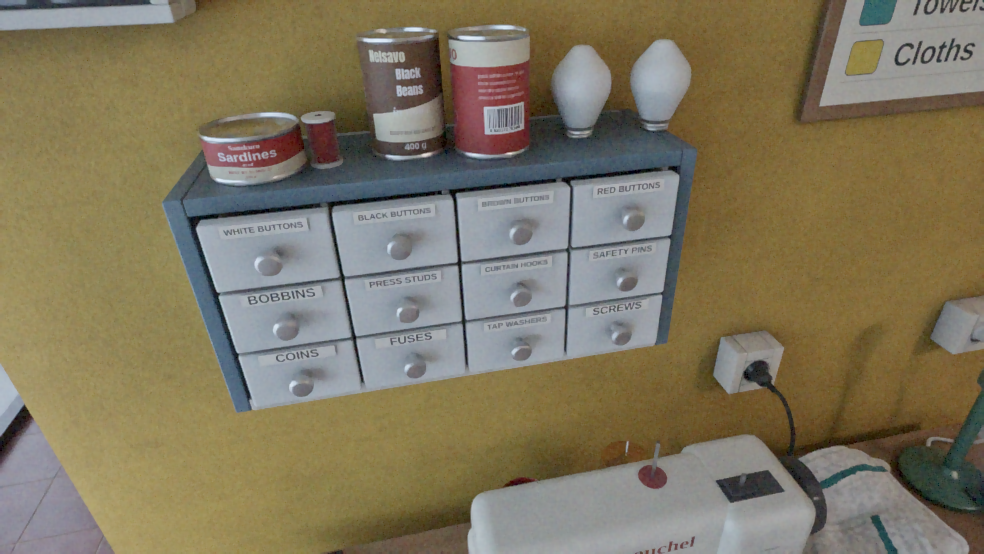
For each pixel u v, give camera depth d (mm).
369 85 510
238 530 889
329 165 523
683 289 838
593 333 607
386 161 537
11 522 1836
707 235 798
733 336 902
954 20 699
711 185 759
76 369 696
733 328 900
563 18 613
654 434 987
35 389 698
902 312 965
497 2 592
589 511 598
